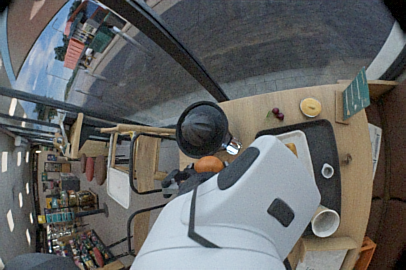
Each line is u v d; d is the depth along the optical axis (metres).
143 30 0.282
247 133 0.443
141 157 0.716
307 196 0.058
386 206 0.218
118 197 0.819
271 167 0.056
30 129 1.331
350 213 0.217
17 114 2.032
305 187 0.058
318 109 0.309
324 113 0.309
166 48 0.362
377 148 0.304
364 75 0.141
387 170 0.268
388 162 0.266
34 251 1.993
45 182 5.029
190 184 0.115
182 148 0.352
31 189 4.081
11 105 1.457
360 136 0.233
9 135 1.524
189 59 0.420
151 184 0.742
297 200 0.056
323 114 0.311
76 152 0.778
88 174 1.341
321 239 0.246
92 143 2.087
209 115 0.323
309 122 0.322
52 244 2.930
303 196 0.057
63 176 4.464
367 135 0.217
